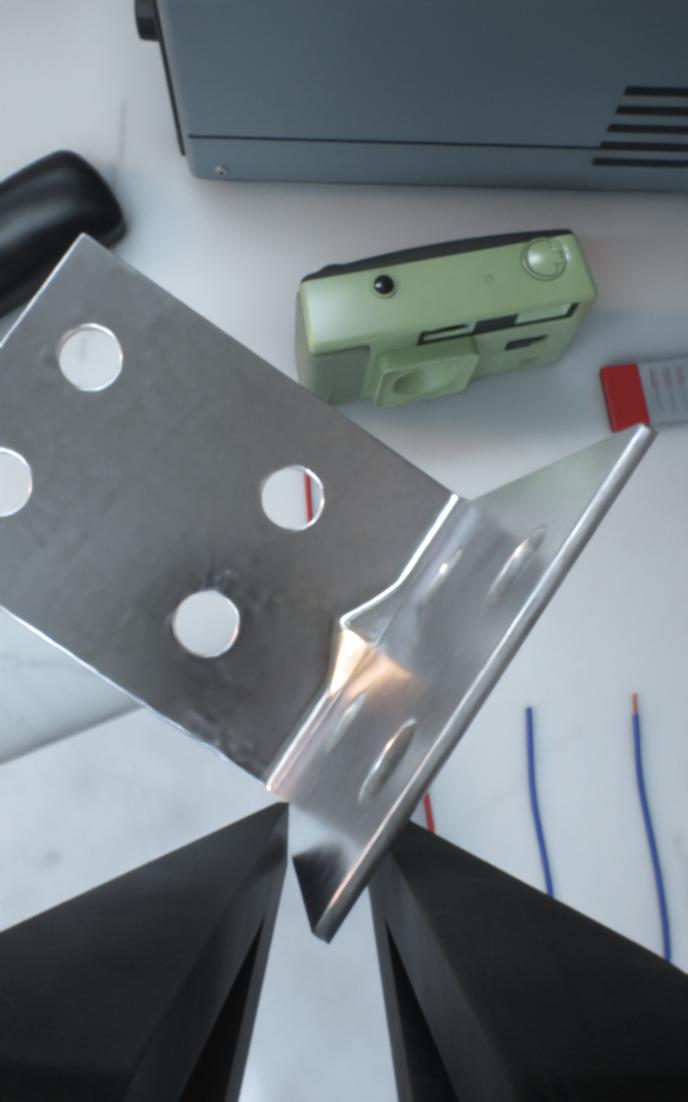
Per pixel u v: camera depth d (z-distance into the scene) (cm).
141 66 50.1
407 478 19.8
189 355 19.5
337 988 39.7
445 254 41.3
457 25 38.1
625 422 46.5
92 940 8.9
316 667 19.4
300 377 44.7
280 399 19.6
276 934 40.1
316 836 13.4
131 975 8.2
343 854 11.6
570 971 8.5
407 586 19.5
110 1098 6.6
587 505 11.4
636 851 43.1
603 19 37.8
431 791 43.3
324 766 16.1
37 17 50.4
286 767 19.1
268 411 19.6
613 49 39.3
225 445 19.5
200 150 45.6
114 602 19.1
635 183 48.0
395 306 40.6
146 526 19.2
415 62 40.1
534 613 11.2
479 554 15.3
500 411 47.0
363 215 48.9
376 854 10.9
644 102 42.3
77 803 40.8
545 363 47.3
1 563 18.9
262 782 19.2
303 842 13.9
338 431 19.7
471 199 49.3
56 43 50.2
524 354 45.6
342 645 19.4
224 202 48.7
